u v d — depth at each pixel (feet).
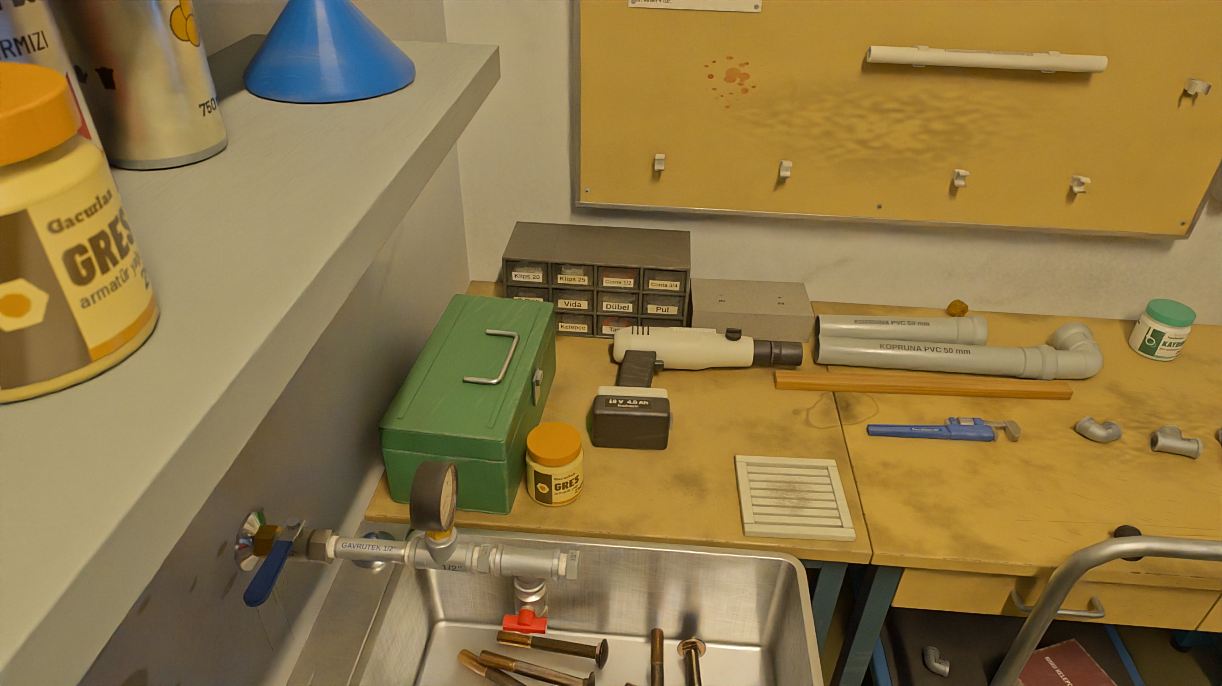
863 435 4.010
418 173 1.532
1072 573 3.099
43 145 0.778
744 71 4.179
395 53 1.829
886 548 3.395
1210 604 3.493
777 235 4.883
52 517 0.719
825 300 5.123
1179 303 4.622
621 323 4.666
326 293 1.140
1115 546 3.009
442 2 4.230
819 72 4.153
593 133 4.438
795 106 4.265
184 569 2.162
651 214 4.867
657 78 4.235
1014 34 3.973
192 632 2.220
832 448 3.922
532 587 2.477
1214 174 4.298
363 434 3.460
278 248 1.160
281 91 1.697
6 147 0.746
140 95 1.310
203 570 2.256
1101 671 4.778
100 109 1.321
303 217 1.248
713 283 4.873
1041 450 3.948
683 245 4.592
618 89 4.285
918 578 3.542
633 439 3.828
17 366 0.823
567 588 3.543
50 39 1.082
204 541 2.252
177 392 0.874
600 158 4.520
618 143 4.461
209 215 1.245
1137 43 3.953
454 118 1.766
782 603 3.453
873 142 4.345
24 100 0.767
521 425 3.563
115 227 0.877
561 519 3.486
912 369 4.447
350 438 3.312
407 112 1.682
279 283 1.076
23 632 0.620
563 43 4.318
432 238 4.322
